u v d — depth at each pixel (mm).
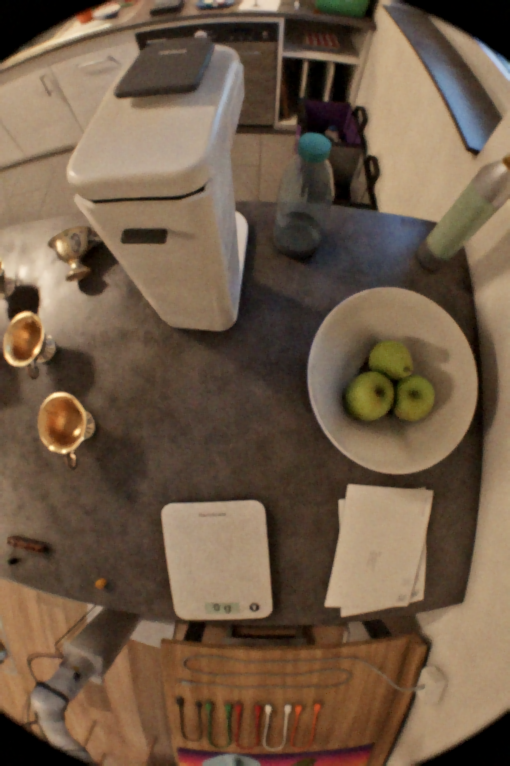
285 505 616
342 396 613
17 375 648
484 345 636
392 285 667
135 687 1349
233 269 529
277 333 655
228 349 652
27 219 1683
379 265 673
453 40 596
